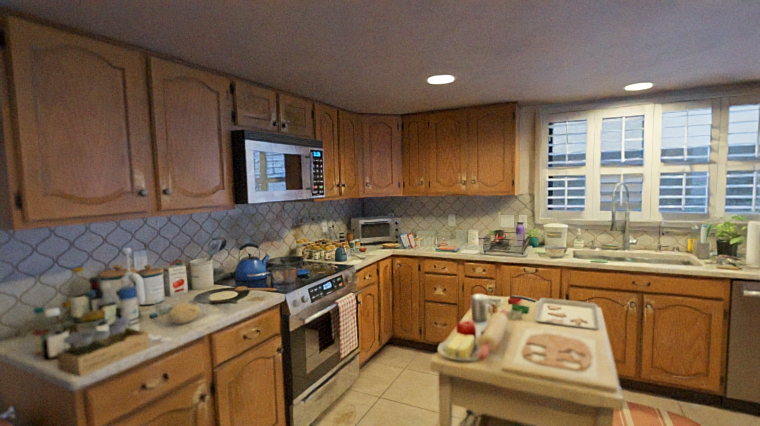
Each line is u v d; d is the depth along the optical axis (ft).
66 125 4.735
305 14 4.645
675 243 9.674
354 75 7.345
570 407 3.767
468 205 11.960
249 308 6.102
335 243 10.374
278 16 4.681
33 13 4.440
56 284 5.536
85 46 4.898
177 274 6.842
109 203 5.185
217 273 8.072
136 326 5.023
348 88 8.348
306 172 8.593
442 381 4.321
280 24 4.917
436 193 11.386
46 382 4.325
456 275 10.295
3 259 5.012
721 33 5.620
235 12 4.544
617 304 8.611
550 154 10.735
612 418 3.576
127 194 5.394
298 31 5.157
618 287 8.554
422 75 7.464
